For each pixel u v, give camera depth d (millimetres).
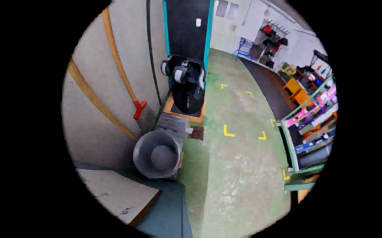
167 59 412
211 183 563
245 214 388
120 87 321
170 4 243
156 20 378
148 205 110
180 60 477
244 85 1550
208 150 738
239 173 633
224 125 929
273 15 1454
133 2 168
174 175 531
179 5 248
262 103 1323
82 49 99
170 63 499
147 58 469
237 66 2129
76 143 119
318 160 373
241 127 949
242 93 1366
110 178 144
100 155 219
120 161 349
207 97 1149
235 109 1108
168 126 767
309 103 1192
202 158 686
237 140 841
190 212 395
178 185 414
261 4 1317
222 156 720
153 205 130
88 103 170
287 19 1339
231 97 1243
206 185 549
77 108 129
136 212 73
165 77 872
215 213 403
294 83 1670
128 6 162
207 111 1007
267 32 1742
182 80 440
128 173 323
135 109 482
